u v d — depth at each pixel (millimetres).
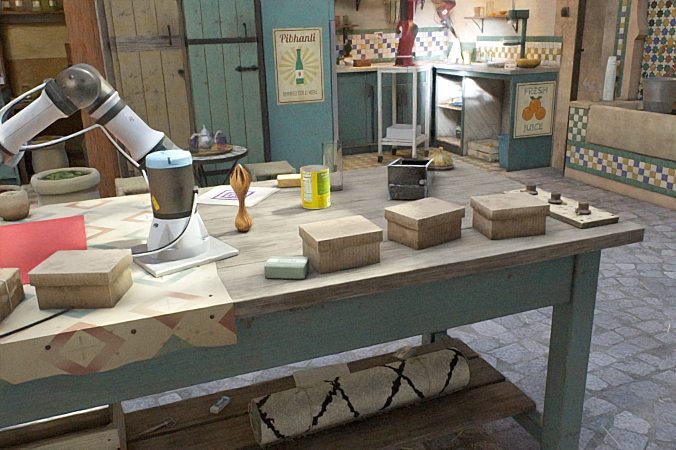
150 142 1263
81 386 1046
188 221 1203
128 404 2082
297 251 1264
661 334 2434
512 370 2218
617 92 4742
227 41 3751
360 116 5934
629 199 4274
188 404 1732
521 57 5262
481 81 5670
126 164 3881
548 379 1530
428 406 1688
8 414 1014
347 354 2361
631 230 1334
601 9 4867
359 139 5994
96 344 970
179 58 3746
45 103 1111
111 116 1229
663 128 3961
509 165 5150
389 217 1295
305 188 1544
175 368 1100
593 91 4714
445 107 6187
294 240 1331
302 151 4432
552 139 5232
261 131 3996
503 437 1859
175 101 3812
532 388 2101
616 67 4718
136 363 1070
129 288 1101
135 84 3703
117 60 3673
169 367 1095
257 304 1057
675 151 3900
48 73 5520
